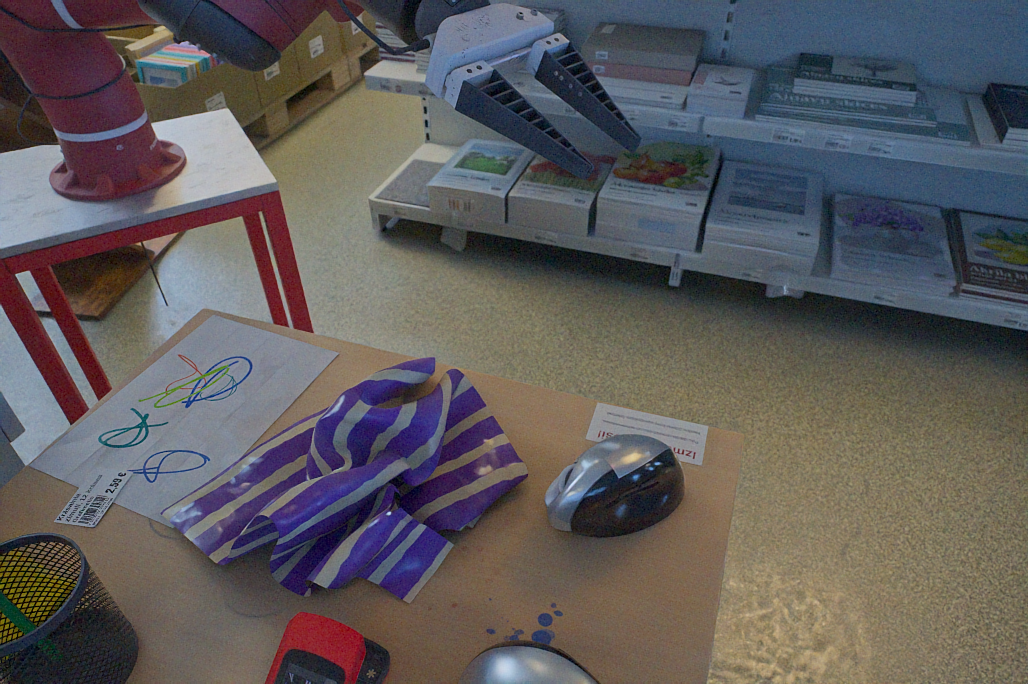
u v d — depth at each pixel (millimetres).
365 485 532
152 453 653
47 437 1757
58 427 1783
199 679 497
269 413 690
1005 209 2144
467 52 539
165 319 2110
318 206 2608
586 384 1881
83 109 1077
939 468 1655
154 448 658
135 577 558
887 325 2054
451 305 2147
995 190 2122
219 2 586
